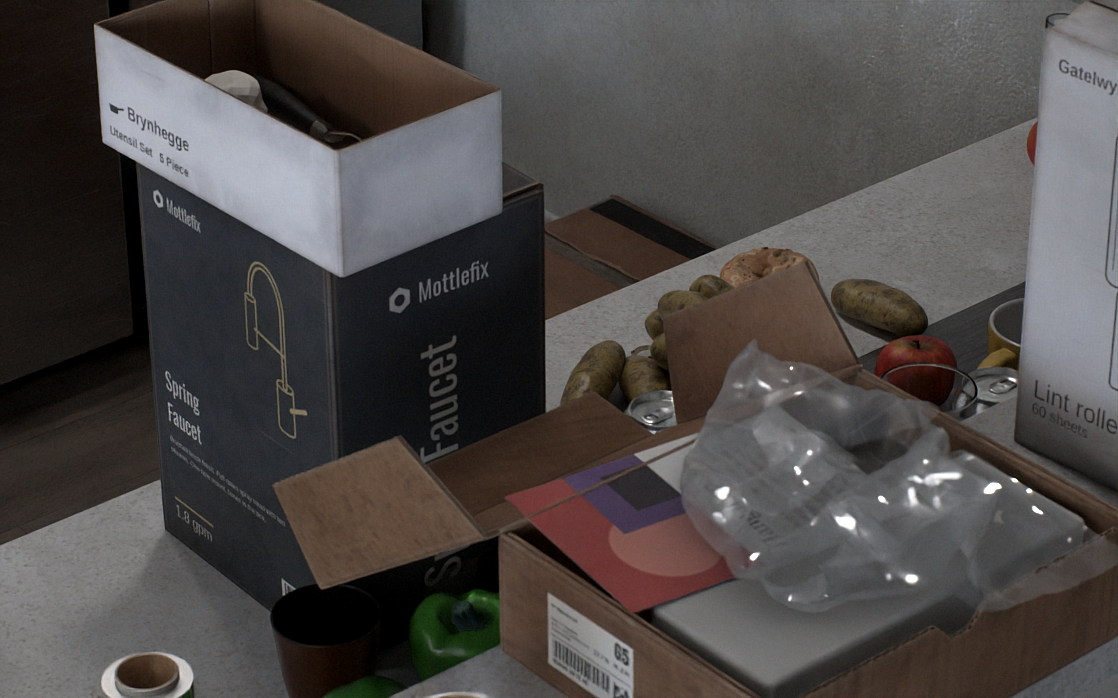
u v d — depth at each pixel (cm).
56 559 244.0
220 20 234.0
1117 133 193.4
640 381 260.9
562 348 272.3
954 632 181.6
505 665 187.8
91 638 234.7
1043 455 208.0
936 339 260.8
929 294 280.3
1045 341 204.2
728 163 427.7
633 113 440.8
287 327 221.4
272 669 231.2
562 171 458.5
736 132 424.2
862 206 295.2
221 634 235.1
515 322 228.1
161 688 206.9
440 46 472.7
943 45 387.0
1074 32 193.9
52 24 412.3
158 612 237.7
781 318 207.5
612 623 178.3
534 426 217.3
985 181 299.7
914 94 394.0
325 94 232.5
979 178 300.2
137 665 210.3
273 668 231.3
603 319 276.7
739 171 426.4
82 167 424.6
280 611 225.1
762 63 415.3
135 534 247.1
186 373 235.9
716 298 212.7
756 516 186.1
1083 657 188.1
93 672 230.9
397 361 222.1
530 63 456.1
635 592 179.3
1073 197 198.0
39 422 439.8
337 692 214.8
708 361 215.0
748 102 420.2
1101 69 192.5
